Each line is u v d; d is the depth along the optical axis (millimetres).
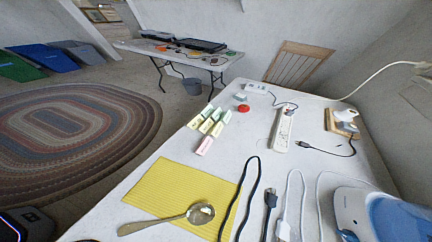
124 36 3446
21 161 842
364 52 777
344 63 908
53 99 1320
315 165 340
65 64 1708
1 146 905
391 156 371
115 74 1836
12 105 1209
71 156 894
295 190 288
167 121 1230
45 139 975
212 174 299
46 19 1660
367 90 592
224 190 273
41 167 825
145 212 237
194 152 330
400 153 356
